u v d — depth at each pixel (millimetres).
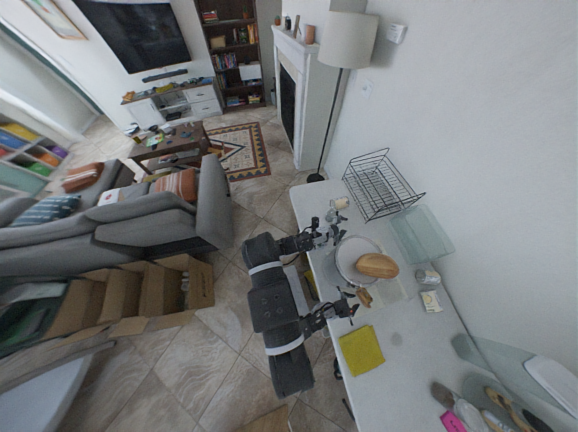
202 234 1109
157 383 1022
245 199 1952
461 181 623
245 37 2211
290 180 2111
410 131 825
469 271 641
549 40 359
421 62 649
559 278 400
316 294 1416
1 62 2200
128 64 2038
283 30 1448
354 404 539
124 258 1132
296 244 618
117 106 2512
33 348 1110
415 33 629
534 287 442
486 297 576
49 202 1221
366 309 733
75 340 828
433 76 619
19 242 794
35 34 1716
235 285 1449
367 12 840
